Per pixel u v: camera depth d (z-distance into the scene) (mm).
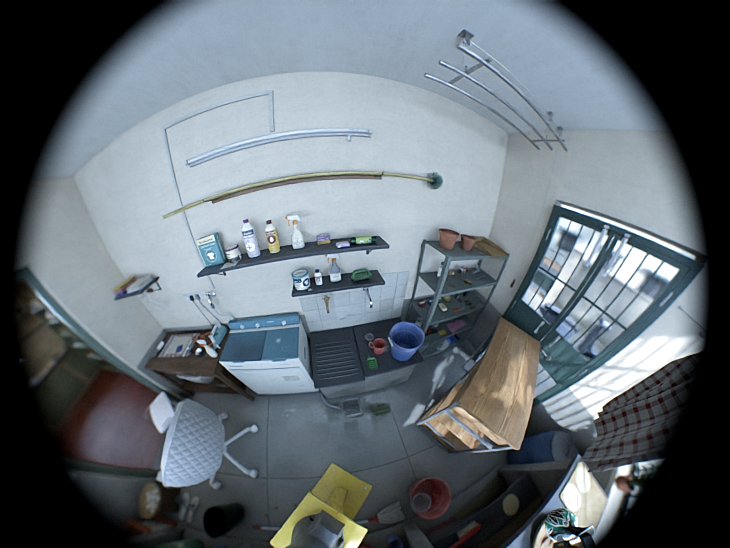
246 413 1216
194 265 892
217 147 531
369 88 538
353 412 1395
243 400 1336
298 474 807
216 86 292
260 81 373
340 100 568
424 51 257
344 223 1077
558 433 437
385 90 554
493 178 1031
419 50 257
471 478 666
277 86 425
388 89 551
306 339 1535
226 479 583
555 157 475
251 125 530
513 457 637
